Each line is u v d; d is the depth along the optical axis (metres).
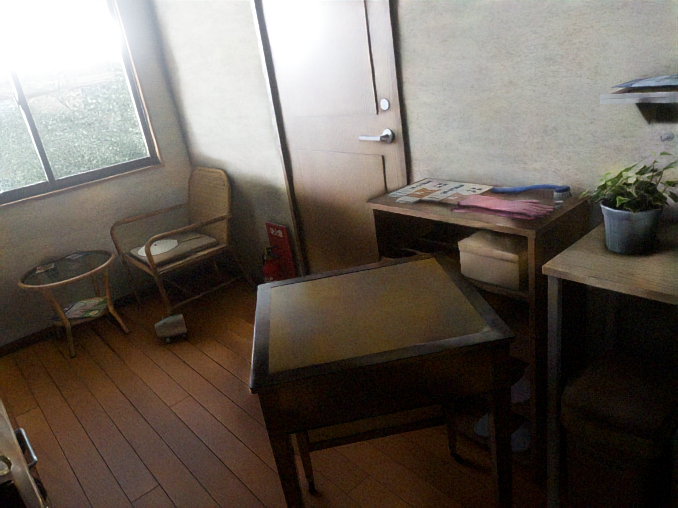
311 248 2.672
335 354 1.055
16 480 0.917
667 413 1.211
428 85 1.731
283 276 2.920
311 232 2.619
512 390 1.600
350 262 2.444
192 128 3.208
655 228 1.146
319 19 2.024
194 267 3.576
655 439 1.161
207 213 3.181
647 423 1.191
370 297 1.271
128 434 2.083
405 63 1.771
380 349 1.048
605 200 1.206
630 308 1.471
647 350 1.476
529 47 1.426
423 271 1.366
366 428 1.631
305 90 2.246
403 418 1.636
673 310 1.382
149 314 3.119
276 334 1.168
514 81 1.494
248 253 3.231
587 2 1.277
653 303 1.416
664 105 1.229
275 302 1.323
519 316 1.655
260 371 1.038
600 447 1.272
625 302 1.476
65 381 2.538
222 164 3.073
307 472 1.653
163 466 1.881
